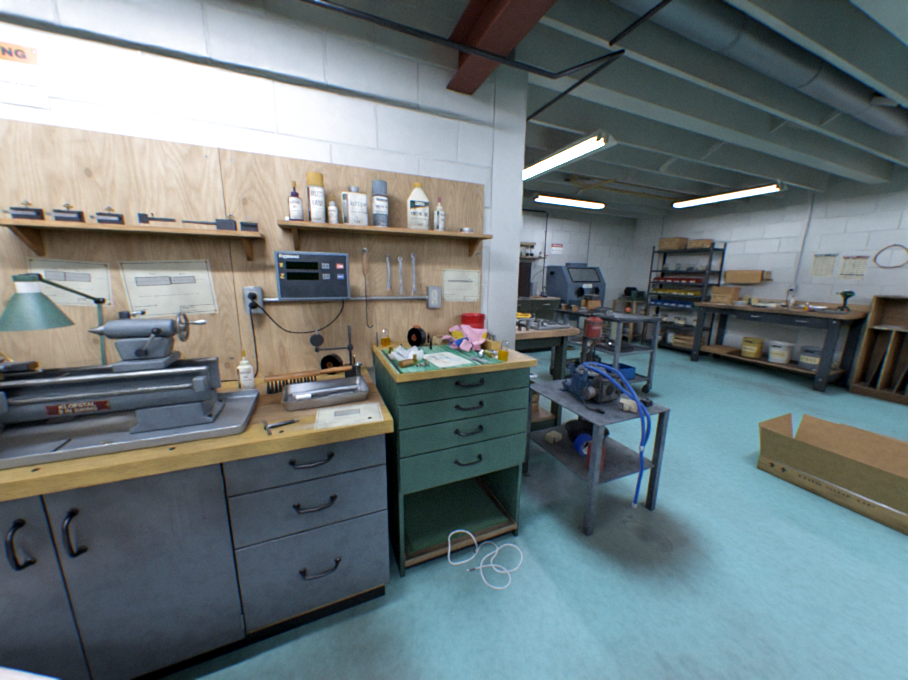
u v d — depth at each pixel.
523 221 5.499
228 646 1.104
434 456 1.324
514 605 1.287
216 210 1.301
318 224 1.331
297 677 1.046
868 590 1.371
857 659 1.120
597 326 2.010
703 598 1.327
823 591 1.364
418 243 1.648
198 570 0.962
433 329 1.767
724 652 1.136
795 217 4.351
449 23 1.531
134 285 1.243
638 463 1.784
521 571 1.435
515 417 1.455
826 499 1.934
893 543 1.618
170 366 1.063
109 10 1.100
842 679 1.063
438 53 1.537
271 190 1.361
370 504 1.146
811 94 1.997
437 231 1.534
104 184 1.160
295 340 1.504
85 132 1.118
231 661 1.085
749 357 4.517
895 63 1.831
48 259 1.139
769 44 1.639
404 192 1.575
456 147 1.652
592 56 1.842
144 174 1.197
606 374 1.716
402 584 1.366
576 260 6.096
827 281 4.117
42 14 1.044
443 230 1.579
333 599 1.157
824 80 1.900
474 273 1.801
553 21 1.411
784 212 4.449
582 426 2.141
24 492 0.750
